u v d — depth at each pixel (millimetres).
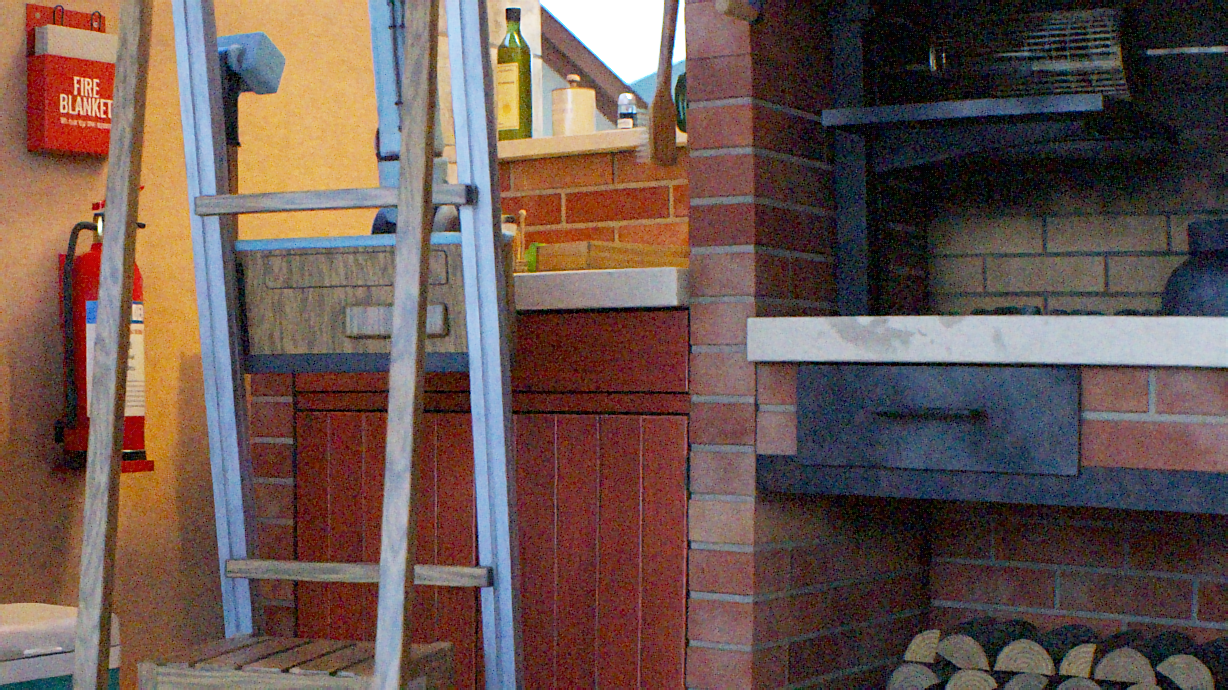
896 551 3194
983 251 3153
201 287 2798
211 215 2738
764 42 2767
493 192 2593
